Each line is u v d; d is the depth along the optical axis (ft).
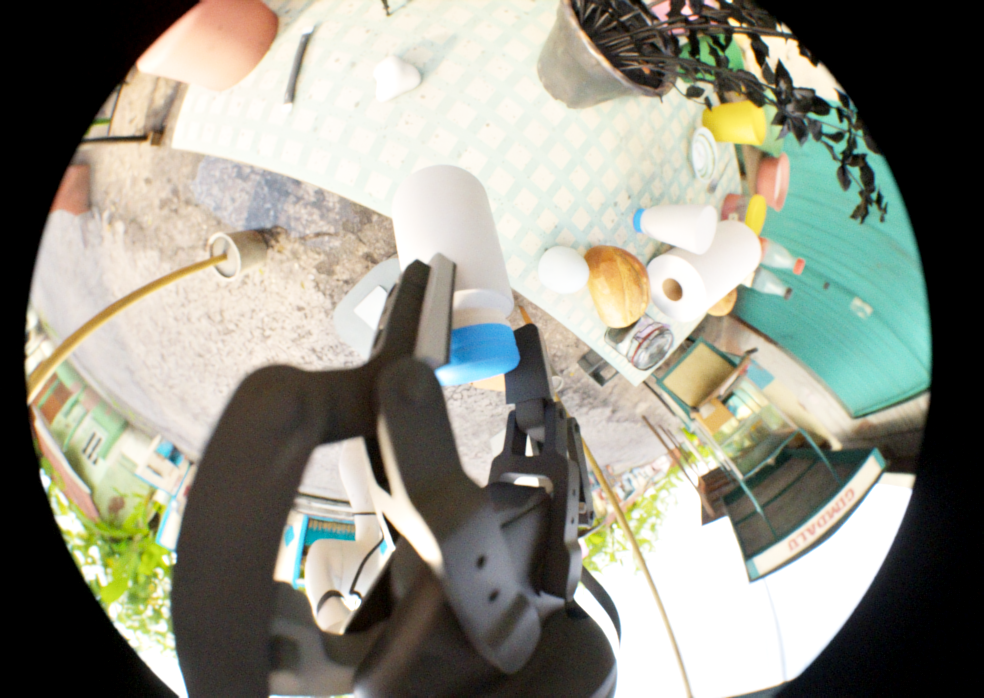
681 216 0.412
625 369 1.468
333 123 0.287
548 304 0.909
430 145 0.419
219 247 1.170
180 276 0.691
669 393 4.073
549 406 0.231
